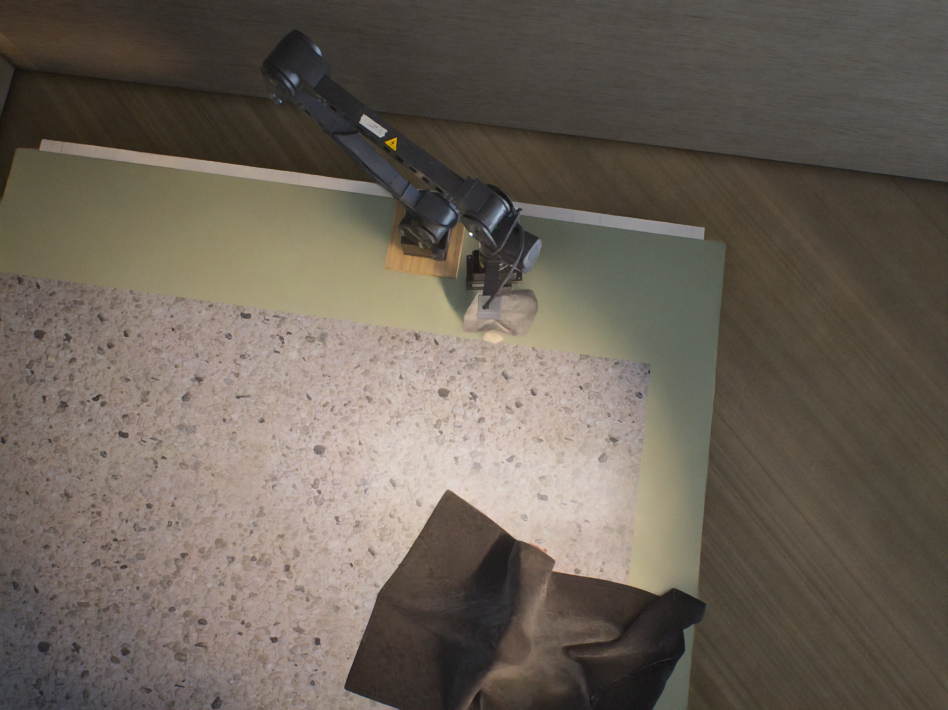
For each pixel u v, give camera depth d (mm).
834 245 2309
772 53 1828
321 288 1513
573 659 1351
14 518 1420
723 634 2075
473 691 1285
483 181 2358
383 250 1529
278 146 2385
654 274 1516
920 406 2205
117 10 2027
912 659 2059
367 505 1422
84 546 1408
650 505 1422
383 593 1381
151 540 1410
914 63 1789
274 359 1481
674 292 1508
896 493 2153
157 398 1466
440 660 1355
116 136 2395
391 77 2181
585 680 1349
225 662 1365
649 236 1533
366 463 1439
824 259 2300
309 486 1430
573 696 1336
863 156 2255
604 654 1338
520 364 1477
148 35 2131
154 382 1473
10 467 1440
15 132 2400
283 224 1542
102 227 1542
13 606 1386
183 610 1384
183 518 1419
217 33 2074
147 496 1427
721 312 2266
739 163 2367
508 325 1491
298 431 1452
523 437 1448
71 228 1542
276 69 1069
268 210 1549
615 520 1415
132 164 1571
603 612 1374
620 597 1382
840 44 1758
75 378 1475
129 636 1375
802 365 2232
